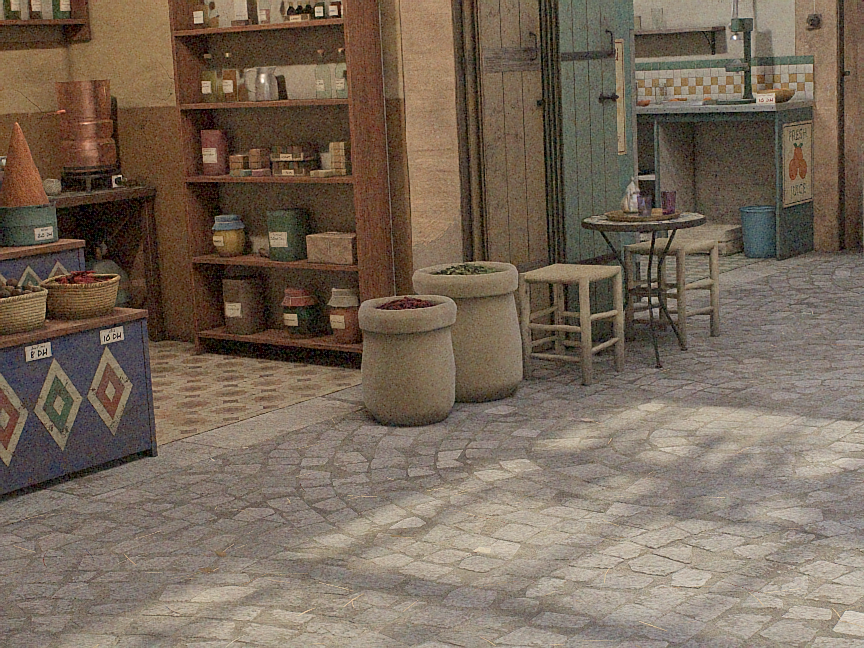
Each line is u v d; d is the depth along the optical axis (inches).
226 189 253.72
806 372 216.72
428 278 206.16
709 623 124.38
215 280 255.69
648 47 359.95
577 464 174.36
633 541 146.12
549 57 234.13
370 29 226.52
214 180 244.57
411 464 178.03
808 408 195.62
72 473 181.81
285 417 205.20
